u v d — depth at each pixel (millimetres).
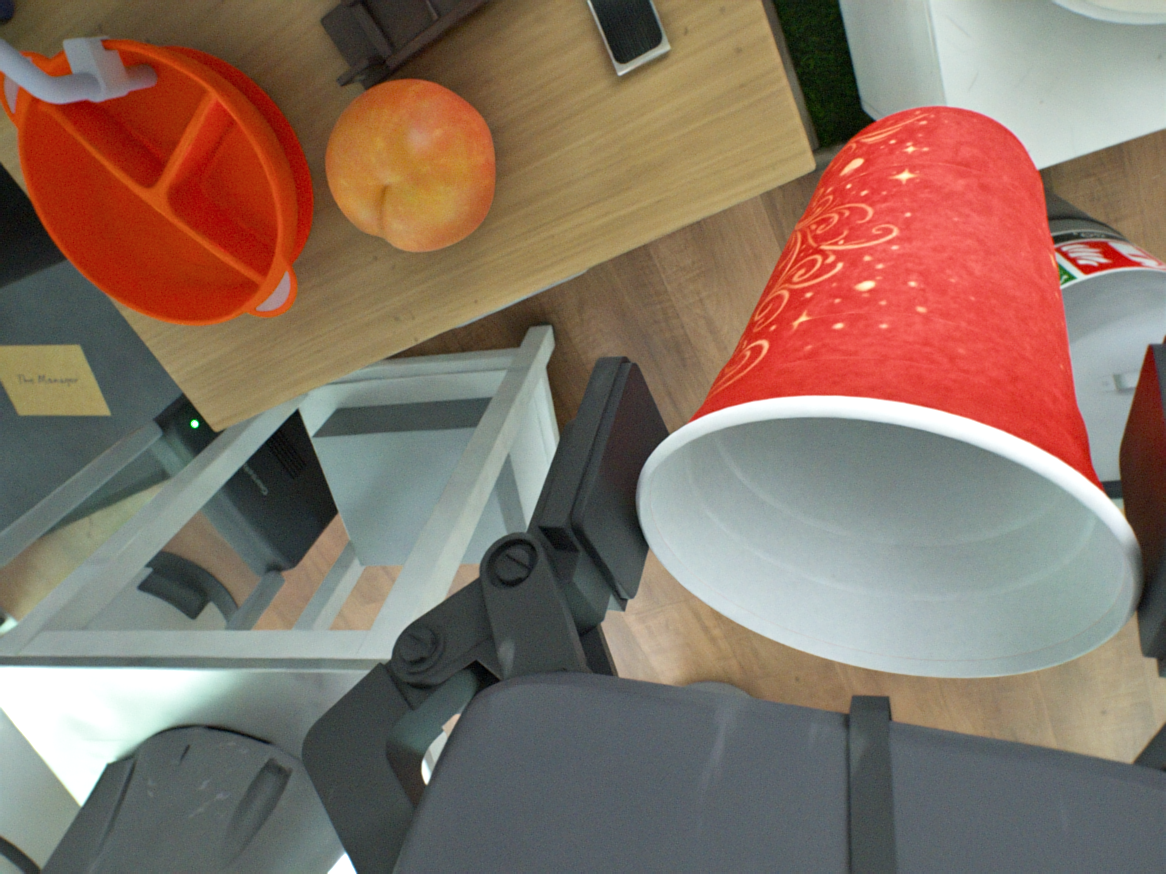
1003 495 152
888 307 121
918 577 158
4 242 988
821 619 162
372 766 121
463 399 1258
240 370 513
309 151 427
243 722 728
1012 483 151
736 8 358
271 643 713
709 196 406
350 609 1797
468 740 102
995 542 149
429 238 375
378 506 1283
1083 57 510
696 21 364
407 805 115
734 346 1298
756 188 400
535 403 1251
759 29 361
